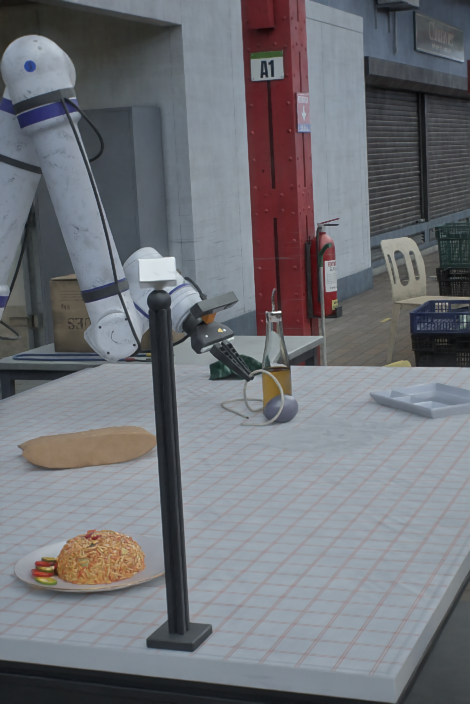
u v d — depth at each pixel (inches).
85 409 113.35
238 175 374.84
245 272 380.97
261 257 291.25
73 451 90.89
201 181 348.61
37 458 90.18
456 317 299.82
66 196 99.73
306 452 92.39
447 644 117.20
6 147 103.89
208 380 125.04
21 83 97.87
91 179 98.66
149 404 114.12
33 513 79.80
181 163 341.80
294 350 155.12
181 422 105.45
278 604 61.21
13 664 59.37
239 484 84.27
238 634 57.61
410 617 58.59
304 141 289.74
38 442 90.76
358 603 60.77
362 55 499.98
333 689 53.11
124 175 329.04
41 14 350.16
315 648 55.50
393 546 69.28
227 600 62.15
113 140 328.57
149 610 61.32
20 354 161.68
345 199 479.56
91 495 83.45
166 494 55.93
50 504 81.74
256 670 54.29
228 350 105.47
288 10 279.25
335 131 466.64
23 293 362.88
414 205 660.70
